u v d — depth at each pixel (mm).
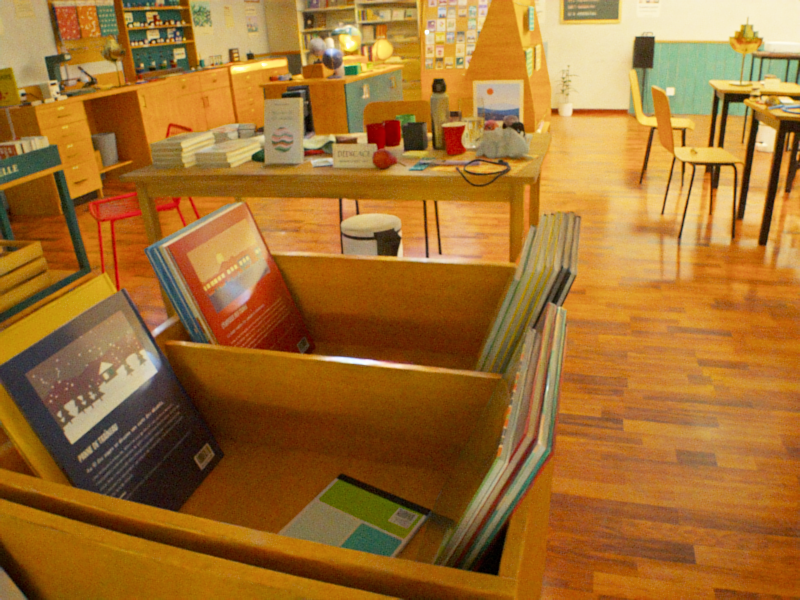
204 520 535
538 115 6723
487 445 547
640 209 3957
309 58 8657
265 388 882
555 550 1459
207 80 6658
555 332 596
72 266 3576
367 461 888
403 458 868
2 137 4593
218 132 2543
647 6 7303
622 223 3708
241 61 8126
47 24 5062
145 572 510
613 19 7479
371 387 826
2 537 568
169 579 503
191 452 852
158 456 797
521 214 1931
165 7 6375
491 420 602
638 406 1979
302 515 783
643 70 7388
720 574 1347
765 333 2365
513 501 474
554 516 1563
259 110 7749
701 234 3464
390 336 1182
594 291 2820
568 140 6280
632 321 2527
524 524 514
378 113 3226
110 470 725
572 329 2494
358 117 5667
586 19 7570
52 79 4982
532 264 761
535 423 472
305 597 457
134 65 6197
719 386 2050
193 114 6478
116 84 5970
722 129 4154
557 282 757
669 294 2747
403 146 2290
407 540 737
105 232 4192
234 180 2118
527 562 574
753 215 3750
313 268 1162
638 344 2350
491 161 2044
